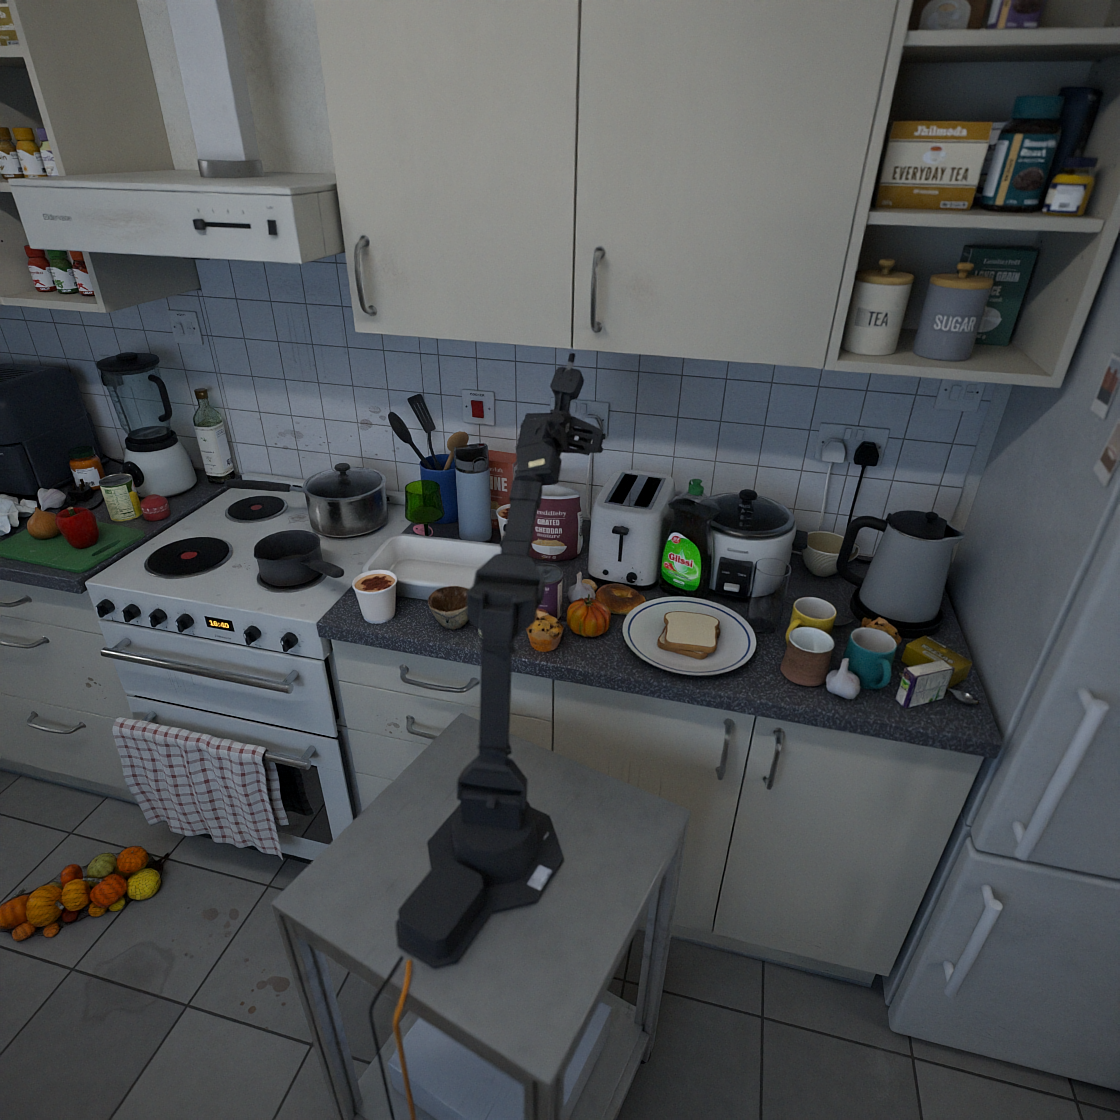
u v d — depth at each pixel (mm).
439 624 1497
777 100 1109
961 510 1659
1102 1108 1555
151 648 1686
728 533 1517
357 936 1033
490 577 1074
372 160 1304
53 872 2019
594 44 1133
